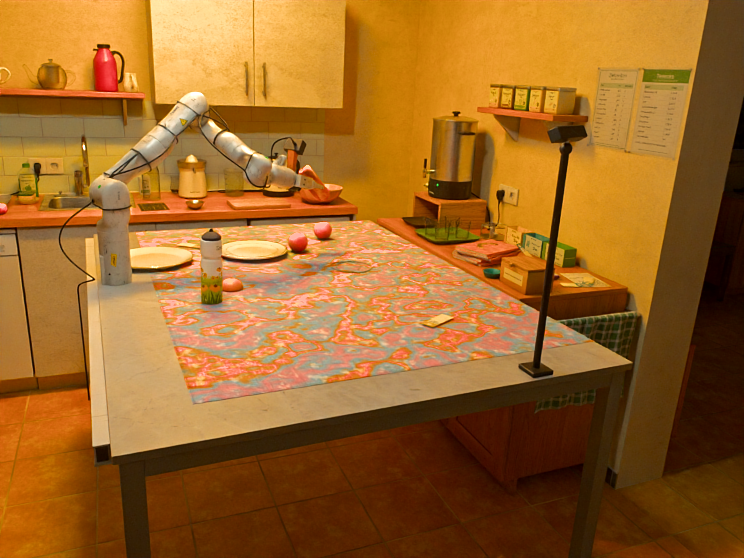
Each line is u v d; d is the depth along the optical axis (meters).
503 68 3.114
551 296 2.298
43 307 3.004
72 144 3.375
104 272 1.979
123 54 3.343
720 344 4.167
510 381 1.475
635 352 2.449
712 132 2.219
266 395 1.358
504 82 3.115
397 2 3.809
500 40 3.120
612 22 2.432
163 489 2.475
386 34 3.842
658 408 2.557
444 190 3.218
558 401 2.361
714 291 5.278
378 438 2.895
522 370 1.531
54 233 2.926
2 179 3.300
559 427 2.518
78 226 2.956
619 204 2.468
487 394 1.438
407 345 1.645
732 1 2.079
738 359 3.944
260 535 2.253
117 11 3.274
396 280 2.171
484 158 3.332
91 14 3.235
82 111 3.346
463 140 3.139
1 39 3.123
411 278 2.200
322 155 3.913
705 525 2.416
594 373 1.561
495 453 2.502
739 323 4.566
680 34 2.151
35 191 3.277
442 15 3.626
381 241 2.679
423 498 2.494
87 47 3.272
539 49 2.848
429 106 3.853
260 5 3.218
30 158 3.312
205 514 2.347
